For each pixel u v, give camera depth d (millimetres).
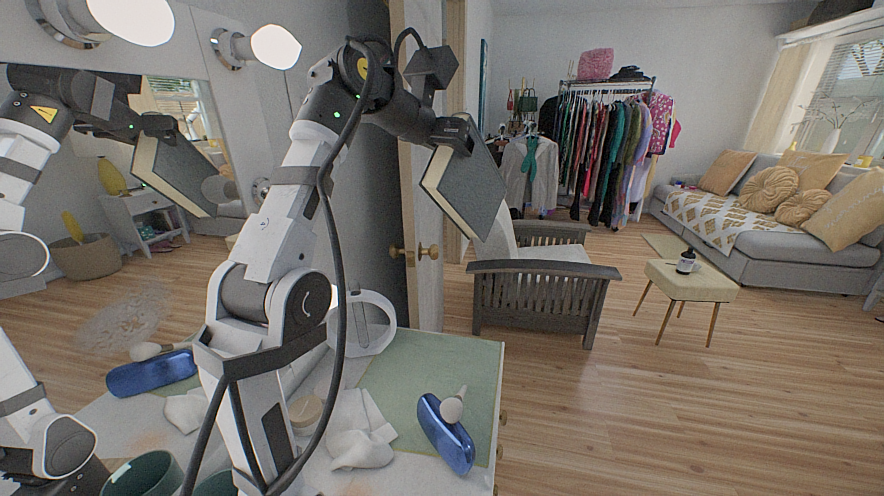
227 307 285
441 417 562
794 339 2006
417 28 869
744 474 1254
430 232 1285
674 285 1767
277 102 589
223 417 277
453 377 738
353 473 542
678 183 3974
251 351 261
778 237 2442
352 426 616
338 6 747
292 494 330
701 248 3107
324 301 303
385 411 654
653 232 3793
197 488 431
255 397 267
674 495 1185
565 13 3760
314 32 672
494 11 3724
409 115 401
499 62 4113
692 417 1491
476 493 514
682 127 3994
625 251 3271
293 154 309
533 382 1683
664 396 1601
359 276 982
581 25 3776
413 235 927
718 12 3476
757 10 3404
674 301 1833
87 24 273
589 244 3441
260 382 270
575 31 3812
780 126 3380
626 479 1238
